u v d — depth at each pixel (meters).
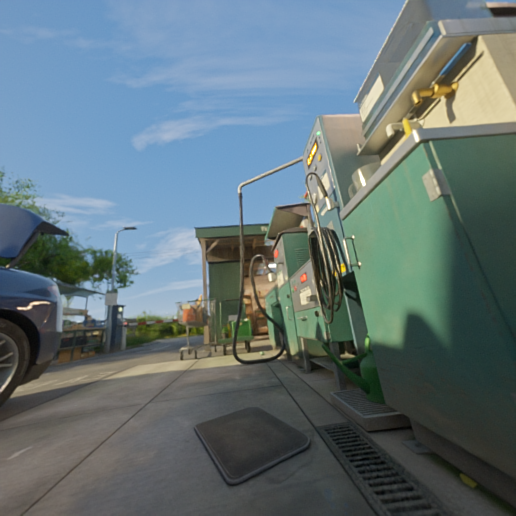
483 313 0.451
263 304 8.797
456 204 0.505
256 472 0.640
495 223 0.497
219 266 5.964
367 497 0.537
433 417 0.588
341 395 1.067
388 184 0.675
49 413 1.496
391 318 0.708
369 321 0.828
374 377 0.950
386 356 0.747
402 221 0.631
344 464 0.649
